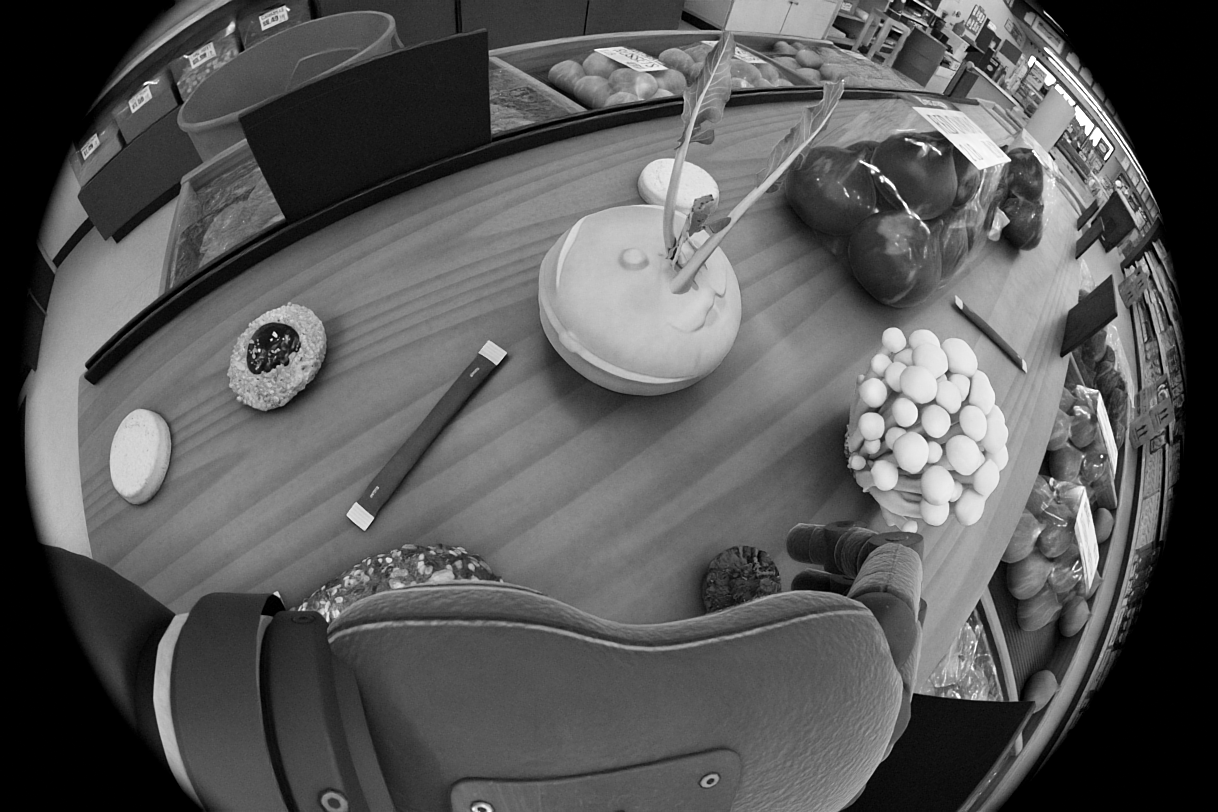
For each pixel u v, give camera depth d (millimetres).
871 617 61
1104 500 464
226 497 167
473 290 236
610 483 201
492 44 1900
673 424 218
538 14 1857
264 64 810
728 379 233
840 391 241
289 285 222
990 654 296
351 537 173
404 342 217
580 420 212
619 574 184
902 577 76
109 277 1170
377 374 207
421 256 242
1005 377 276
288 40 802
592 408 216
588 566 184
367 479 185
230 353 199
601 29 2146
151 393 178
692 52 712
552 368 222
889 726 53
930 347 169
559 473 200
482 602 56
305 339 192
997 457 157
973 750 83
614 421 214
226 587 148
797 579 144
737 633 58
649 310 171
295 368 186
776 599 66
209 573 149
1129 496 1480
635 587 182
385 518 179
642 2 2066
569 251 181
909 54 3123
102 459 151
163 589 136
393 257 239
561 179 284
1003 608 360
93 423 158
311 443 187
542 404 213
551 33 2017
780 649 55
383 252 240
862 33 2889
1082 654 970
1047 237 449
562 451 204
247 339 187
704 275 180
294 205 218
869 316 272
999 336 287
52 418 826
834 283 279
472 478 193
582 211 272
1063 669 295
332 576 164
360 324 218
